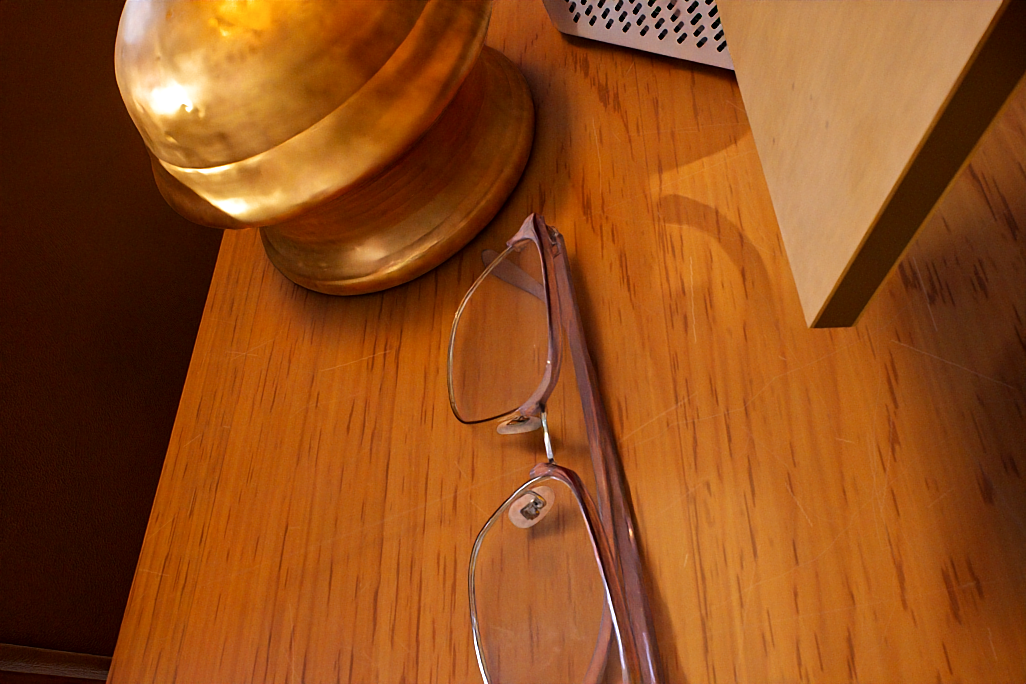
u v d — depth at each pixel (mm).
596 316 196
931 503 144
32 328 259
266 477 215
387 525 191
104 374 278
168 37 176
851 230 58
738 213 194
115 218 301
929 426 150
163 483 231
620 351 188
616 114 230
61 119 296
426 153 205
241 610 196
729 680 143
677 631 151
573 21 242
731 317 180
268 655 186
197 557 211
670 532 161
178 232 327
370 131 181
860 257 59
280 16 170
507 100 232
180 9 175
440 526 185
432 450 197
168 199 210
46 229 274
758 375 170
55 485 253
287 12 170
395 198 210
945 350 156
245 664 188
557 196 223
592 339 193
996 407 147
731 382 172
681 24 231
